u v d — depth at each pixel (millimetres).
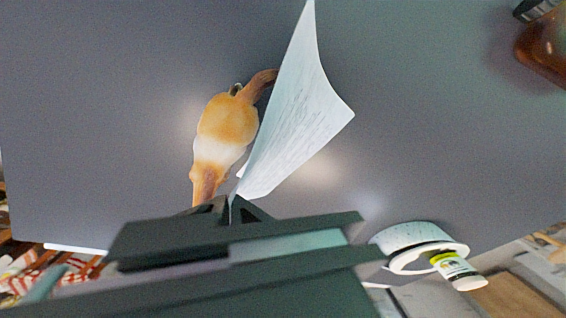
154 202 359
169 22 196
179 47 210
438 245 439
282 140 181
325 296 51
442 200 442
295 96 144
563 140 355
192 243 60
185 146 290
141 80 228
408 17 212
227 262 62
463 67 253
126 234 61
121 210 365
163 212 379
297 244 64
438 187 410
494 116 307
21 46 197
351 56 232
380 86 259
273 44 217
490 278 3041
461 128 316
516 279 2832
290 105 144
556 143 359
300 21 92
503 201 468
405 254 456
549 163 393
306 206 409
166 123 264
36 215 352
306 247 63
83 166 295
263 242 64
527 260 2716
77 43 200
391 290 2400
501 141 343
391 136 313
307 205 407
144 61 216
